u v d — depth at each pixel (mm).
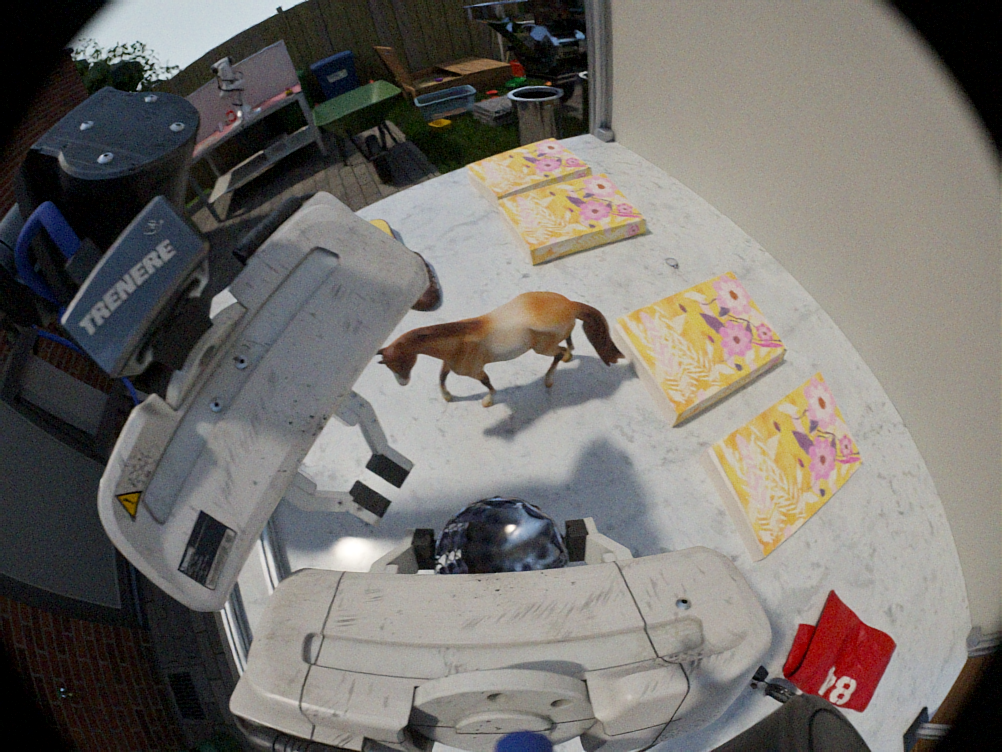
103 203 52
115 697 513
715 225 526
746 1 196
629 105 577
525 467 386
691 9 283
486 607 125
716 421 377
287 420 137
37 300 61
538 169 594
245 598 345
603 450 383
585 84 1524
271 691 80
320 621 114
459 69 2980
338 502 152
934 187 139
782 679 230
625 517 348
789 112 289
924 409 272
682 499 346
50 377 168
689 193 575
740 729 214
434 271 540
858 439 329
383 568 157
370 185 2243
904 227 217
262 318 135
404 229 606
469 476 389
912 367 282
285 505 398
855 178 256
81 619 629
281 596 124
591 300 476
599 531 345
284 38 2217
